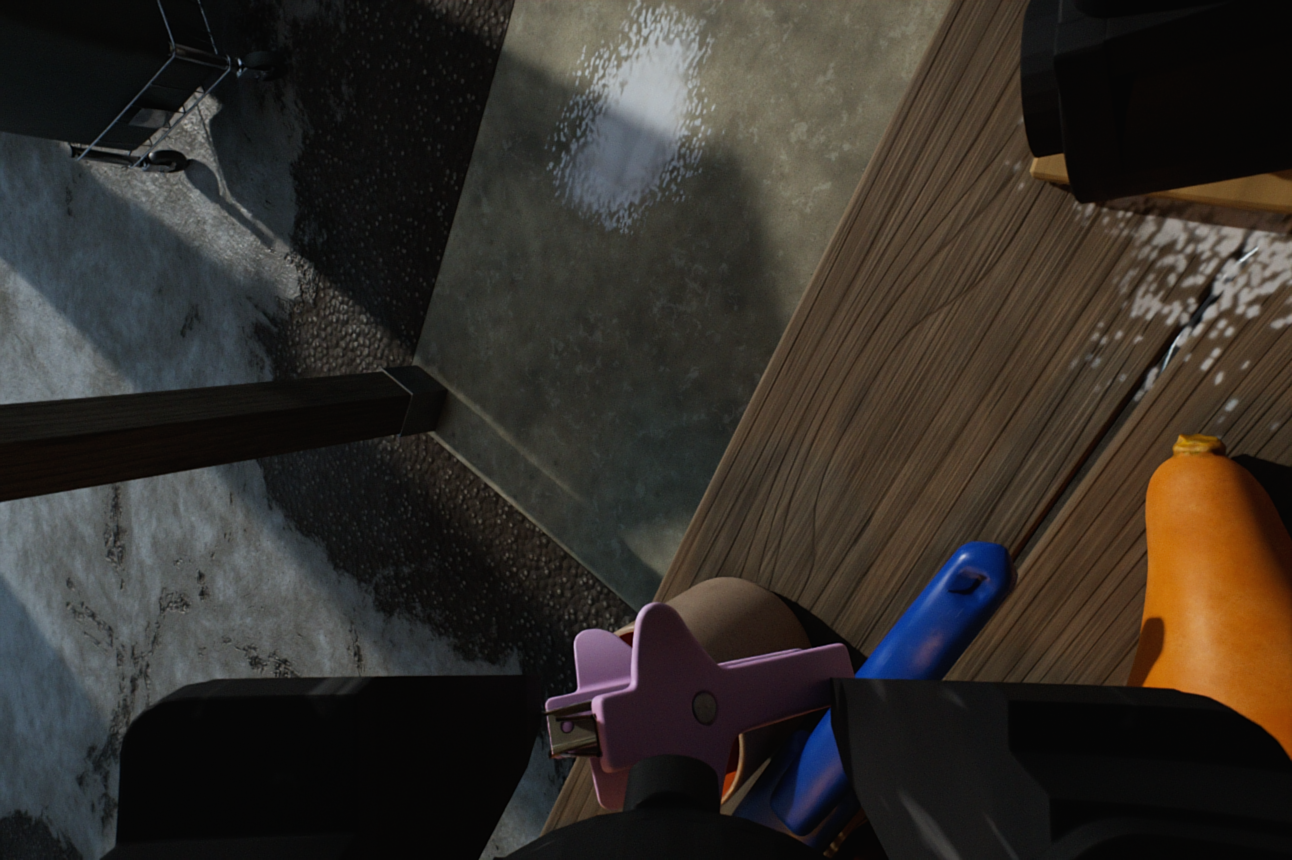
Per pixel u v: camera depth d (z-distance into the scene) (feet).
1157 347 0.980
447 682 0.429
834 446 1.217
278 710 0.344
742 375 4.248
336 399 4.909
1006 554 0.884
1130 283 0.987
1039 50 0.615
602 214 4.630
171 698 0.346
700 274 4.317
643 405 4.632
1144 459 1.001
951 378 1.111
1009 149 1.041
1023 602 1.097
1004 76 1.035
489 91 4.991
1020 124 1.031
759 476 1.294
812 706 0.567
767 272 4.098
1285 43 0.520
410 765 0.392
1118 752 0.326
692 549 1.384
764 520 1.299
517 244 5.021
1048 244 1.029
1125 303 0.992
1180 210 0.954
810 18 3.832
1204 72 0.540
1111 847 0.284
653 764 0.281
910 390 1.144
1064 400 1.039
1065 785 0.303
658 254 4.451
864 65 3.718
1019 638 1.106
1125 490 1.015
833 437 1.216
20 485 3.765
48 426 3.805
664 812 0.259
